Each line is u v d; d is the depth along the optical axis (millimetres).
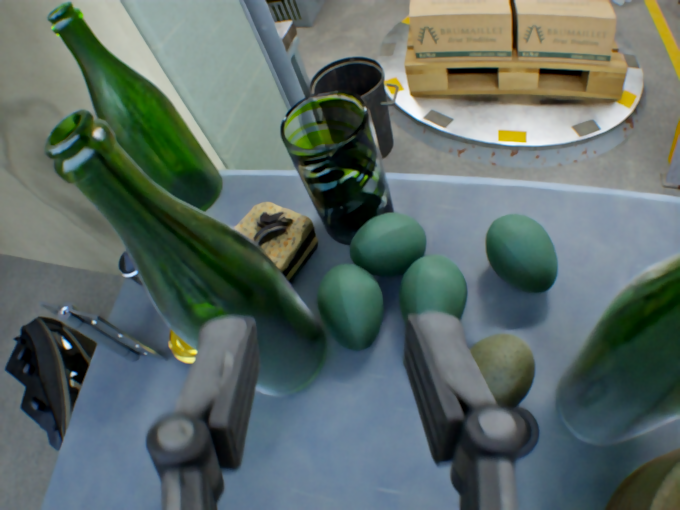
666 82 1424
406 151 1535
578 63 1277
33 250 1654
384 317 415
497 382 304
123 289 516
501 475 64
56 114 750
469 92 1499
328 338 418
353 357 402
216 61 734
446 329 100
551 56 1292
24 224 1389
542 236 357
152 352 426
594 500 284
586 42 1202
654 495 203
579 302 372
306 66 1966
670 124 1319
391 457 348
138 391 437
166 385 433
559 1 1186
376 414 370
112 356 469
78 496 386
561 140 1307
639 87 1347
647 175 1243
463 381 84
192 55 669
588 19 1126
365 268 398
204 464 70
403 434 355
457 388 83
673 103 1364
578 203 424
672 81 1420
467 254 427
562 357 352
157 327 474
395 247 388
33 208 1224
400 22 1863
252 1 846
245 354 95
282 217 449
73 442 422
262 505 349
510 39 1277
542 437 323
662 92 1403
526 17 1190
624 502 243
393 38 1802
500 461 66
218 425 75
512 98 1451
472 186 467
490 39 1299
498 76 1411
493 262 378
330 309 376
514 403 308
